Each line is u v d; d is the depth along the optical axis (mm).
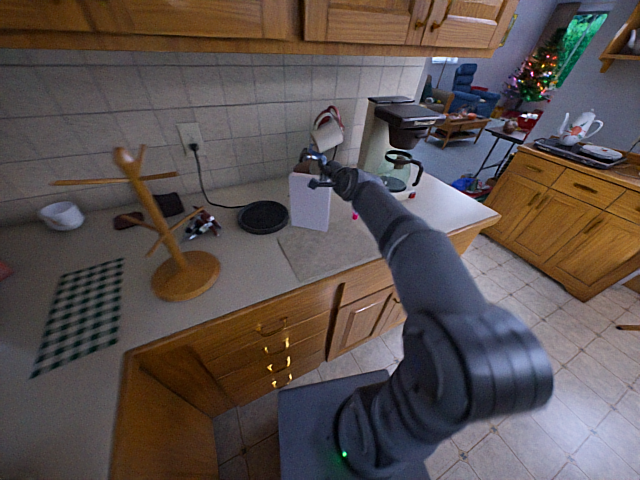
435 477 989
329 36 525
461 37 672
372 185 361
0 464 343
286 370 993
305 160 895
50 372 435
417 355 192
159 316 527
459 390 157
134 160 398
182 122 762
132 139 732
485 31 694
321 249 710
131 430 395
